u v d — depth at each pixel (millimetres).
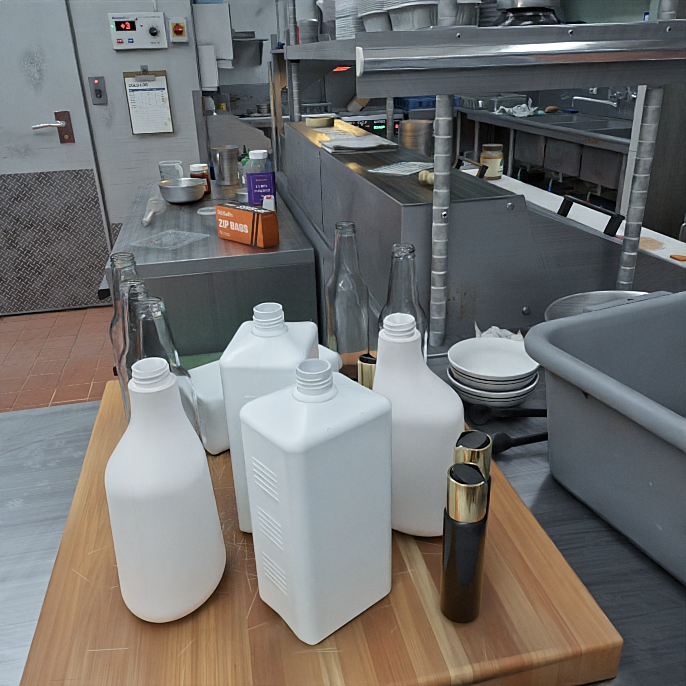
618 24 896
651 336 752
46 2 3227
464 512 451
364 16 1255
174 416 482
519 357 900
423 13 991
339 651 476
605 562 606
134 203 2385
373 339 1259
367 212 1202
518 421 839
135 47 3378
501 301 1092
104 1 3306
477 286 1071
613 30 893
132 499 456
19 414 896
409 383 540
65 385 2985
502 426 829
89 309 3887
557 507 680
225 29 3660
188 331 1778
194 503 480
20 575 615
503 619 498
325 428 420
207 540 500
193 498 478
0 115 3381
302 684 452
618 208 3782
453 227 1019
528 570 543
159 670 466
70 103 3428
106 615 513
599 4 4756
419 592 525
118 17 3308
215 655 476
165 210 2255
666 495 559
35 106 3399
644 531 599
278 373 517
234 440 549
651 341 754
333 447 425
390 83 858
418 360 544
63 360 3233
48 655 481
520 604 511
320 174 1635
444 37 849
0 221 3585
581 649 473
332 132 1893
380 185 1131
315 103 6168
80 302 3857
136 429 475
